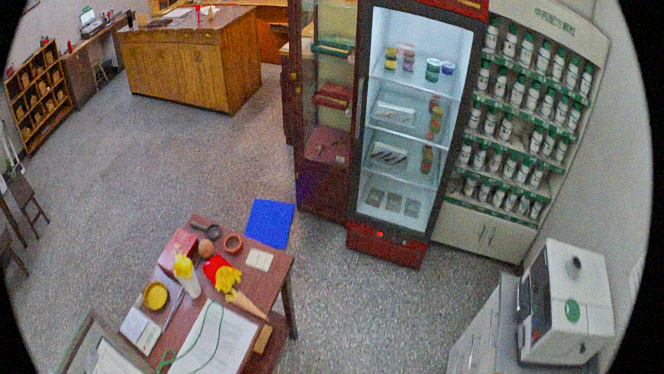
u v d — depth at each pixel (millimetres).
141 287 2006
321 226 2476
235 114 3542
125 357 775
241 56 3377
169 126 3415
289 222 2479
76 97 3732
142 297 1156
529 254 1923
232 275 1273
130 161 2991
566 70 1358
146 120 3531
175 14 3395
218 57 3045
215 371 996
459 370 1350
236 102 3521
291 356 1770
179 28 2989
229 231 1456
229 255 1364
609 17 922
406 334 1860
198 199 2643
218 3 3972
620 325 630
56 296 1770
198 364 1006
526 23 1209
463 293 2036
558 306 743
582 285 774
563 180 1555
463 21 1154
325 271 2202
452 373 1447
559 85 1280
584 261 843
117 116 3650
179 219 2481
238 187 2751
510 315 1022
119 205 2553
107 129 3444
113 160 3006
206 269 1267
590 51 1064
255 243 1415
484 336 1179
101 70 4591
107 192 2662
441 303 1997
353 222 2135
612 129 982
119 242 2265
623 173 850
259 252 1378
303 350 1800
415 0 1196
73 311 1729
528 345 838
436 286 2093
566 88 1263
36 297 1689
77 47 3558
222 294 1229
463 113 1396
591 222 1118
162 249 2262
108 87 4336
